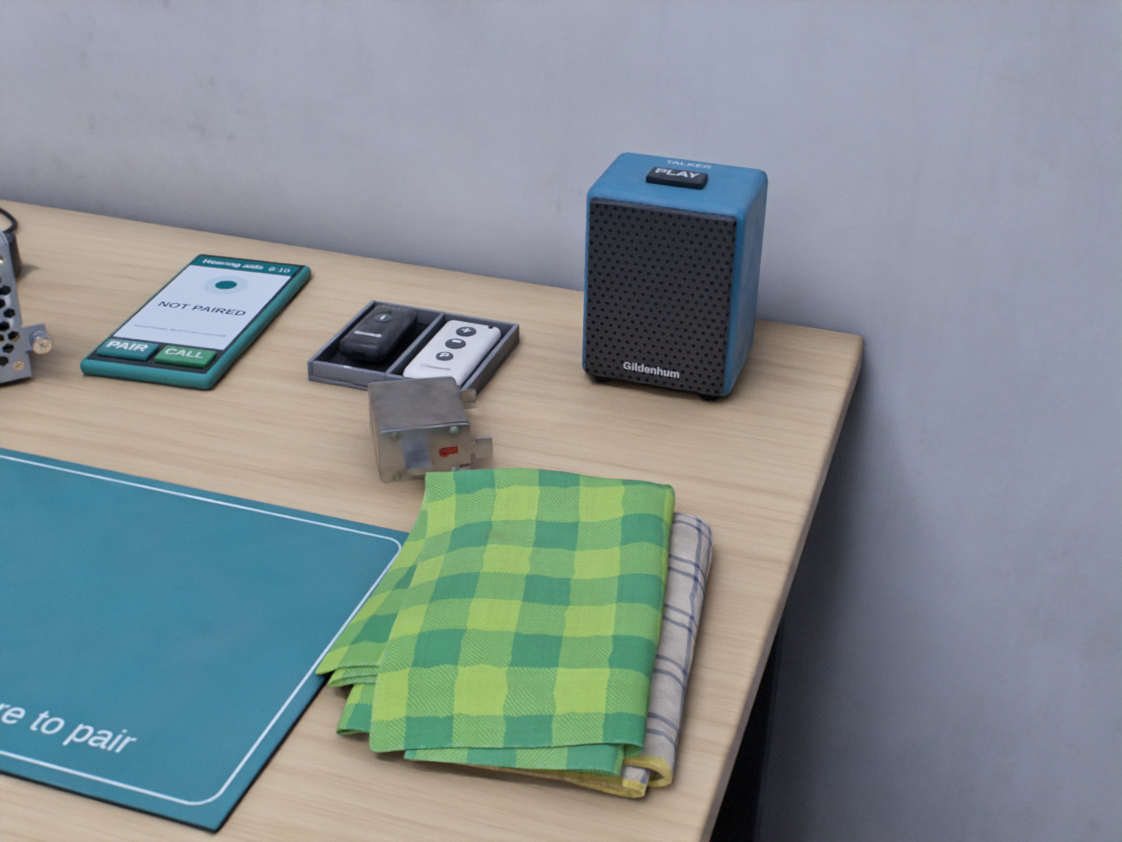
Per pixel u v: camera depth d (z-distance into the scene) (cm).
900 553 92.8
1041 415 85.4
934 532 91.4
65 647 58.6
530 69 85.2
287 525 66.5
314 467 71.5
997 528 89.8
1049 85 76.6
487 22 84.7
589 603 57.2
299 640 59.4
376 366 80.1
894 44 78.1
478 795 52.4
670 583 59.9
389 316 81.7
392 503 68.9
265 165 94.0
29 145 99.1
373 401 71.5
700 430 75.5
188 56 91.9
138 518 66.7
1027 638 92.9
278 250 94.4
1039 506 88.2
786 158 82.9
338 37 88.1
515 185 89.1
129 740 54.0
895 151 80.8
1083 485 86.7
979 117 78.5
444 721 53.3
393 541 65.6
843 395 79.4
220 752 53.6
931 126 79.5
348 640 58.1
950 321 84.4
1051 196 79.3
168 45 92.0
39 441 73.0
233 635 59.5
